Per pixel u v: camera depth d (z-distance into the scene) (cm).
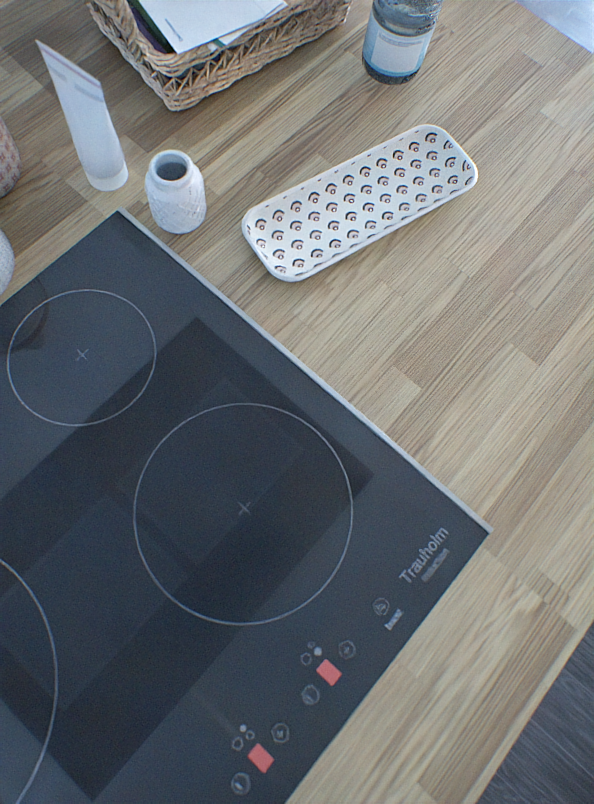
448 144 63.4
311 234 59.9
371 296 58.8
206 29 56.6
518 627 49.8
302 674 47.1
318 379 55.2
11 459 50.9
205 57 64.2
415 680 47.9
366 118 65.9
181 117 64.2
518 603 50.4
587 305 60.2
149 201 56.5
